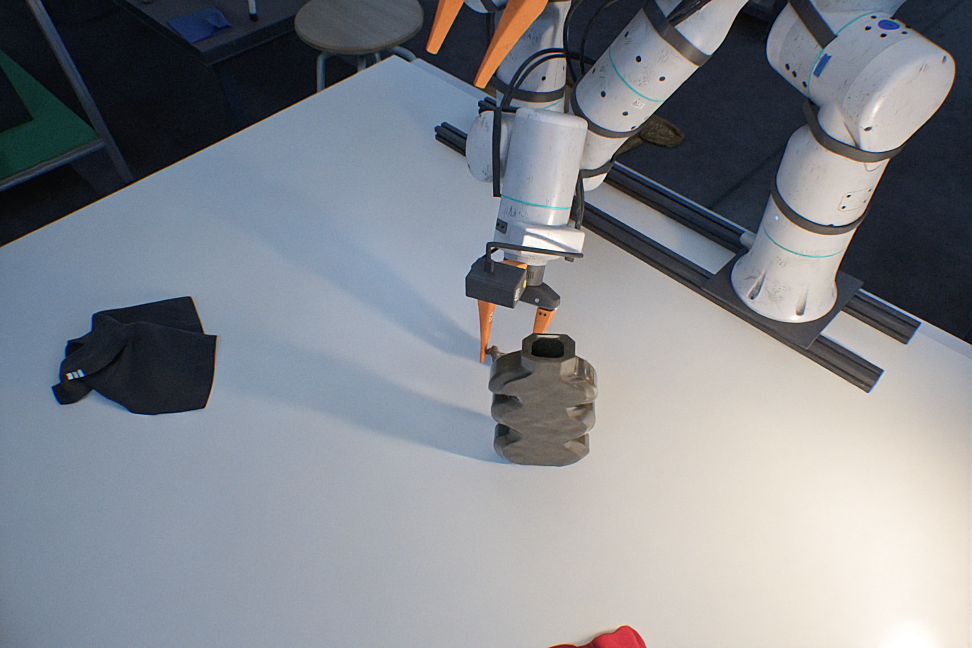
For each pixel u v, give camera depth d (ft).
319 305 3.881
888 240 8.073
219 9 7.753
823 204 3.124
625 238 4.057
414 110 5.080
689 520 3.055
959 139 9.266
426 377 3.559
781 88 10.104
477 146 3.391
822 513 3.071
